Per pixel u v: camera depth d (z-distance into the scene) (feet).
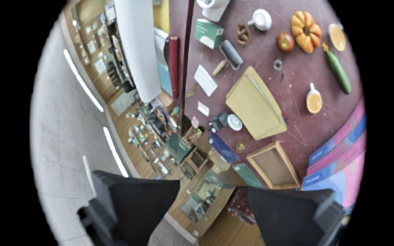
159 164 12.770
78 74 5.634
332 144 0.377
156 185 0.202
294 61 0.590
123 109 14.566
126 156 12.492
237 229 6.745
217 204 10.989
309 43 0.295
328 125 0.448
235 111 1.611
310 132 0.753
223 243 6.514
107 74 11.271
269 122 1.204
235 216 8.534
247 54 1.001
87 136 5.307
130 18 0.838
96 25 4.480
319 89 0.448
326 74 0.288
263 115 1.232
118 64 11.892
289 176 1.377
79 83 5.785
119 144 12.822
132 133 13.150
